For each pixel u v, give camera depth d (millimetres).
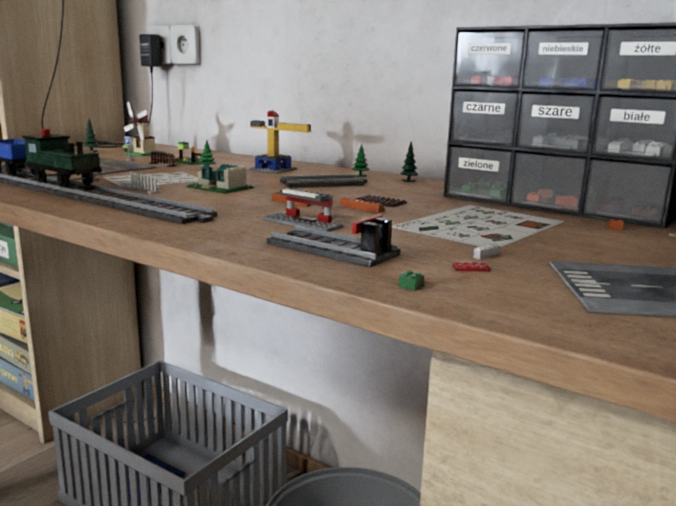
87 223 689
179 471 1417
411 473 1282
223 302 1509
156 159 1150
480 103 849
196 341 1602
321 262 570
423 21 1056
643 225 763
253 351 1483
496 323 438
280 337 1420
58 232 720
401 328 467
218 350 1559
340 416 1364
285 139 1287
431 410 503
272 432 1271
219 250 599
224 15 1312
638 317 458
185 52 1398
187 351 1633
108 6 1458
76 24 1401
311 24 1189
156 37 1396
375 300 478
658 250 648
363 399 1315
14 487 1368
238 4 1283
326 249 589
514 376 454
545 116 803
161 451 1504
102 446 1183
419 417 1239
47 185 858
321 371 1368
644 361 385
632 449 415
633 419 410
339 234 630
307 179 962
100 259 1567
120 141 1508
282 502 943
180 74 1427
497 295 496
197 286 1553
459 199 896
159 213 720
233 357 1531
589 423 428
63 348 1526
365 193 921
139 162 1167
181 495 1081
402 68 1098
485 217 779
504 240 668
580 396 428
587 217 800
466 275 545
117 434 1430
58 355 1518
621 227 736
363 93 1155
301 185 954
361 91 1157
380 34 1109
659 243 677
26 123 1348
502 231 708
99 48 1459
